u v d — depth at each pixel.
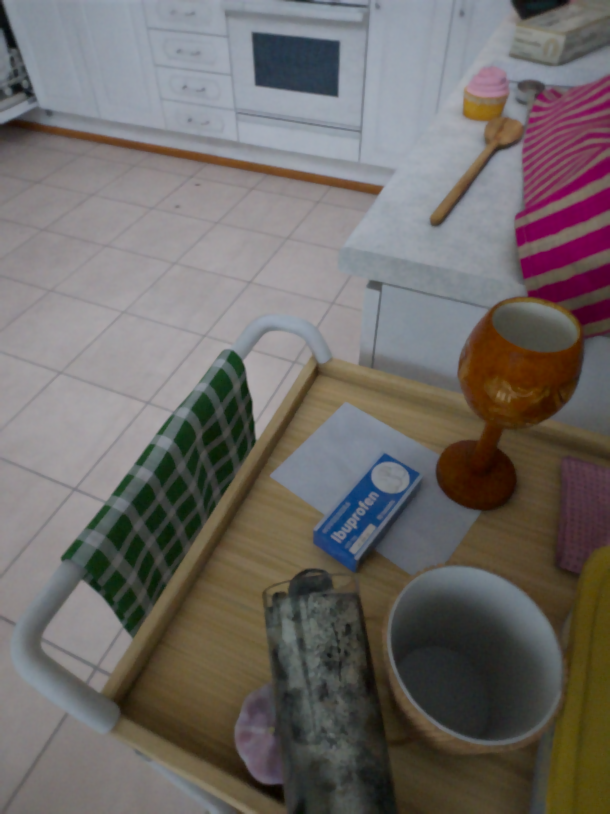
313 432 0.560
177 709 0.389
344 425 0.565
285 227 2.302
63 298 1.991
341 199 2.458
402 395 0.587
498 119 0.727
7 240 2.272
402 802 0.351
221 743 0.375
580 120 0.647
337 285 2.017
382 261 0.538
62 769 1.008
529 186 0.588
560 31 0.870
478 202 0.600
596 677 0.321
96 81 2.606
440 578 0.347
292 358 1.751
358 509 0.469
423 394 0.573
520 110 0.777
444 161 0.670
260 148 2.573
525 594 0.328
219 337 1.828
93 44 2.483
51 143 2.936
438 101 2.067
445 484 0.500
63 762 1.015
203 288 2.019
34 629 0.366
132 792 0.982
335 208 2.404
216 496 0.594
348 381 0.607
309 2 2.037
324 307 1.927
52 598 0.379
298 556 0.467
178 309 1.935
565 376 0.367
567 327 0.394
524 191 0.592
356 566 0.448
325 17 1.967
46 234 2.299
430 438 0.552
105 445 1.524
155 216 2.385
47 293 2.017
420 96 2.071
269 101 2.322
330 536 0.452
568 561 0.444
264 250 2.185
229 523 0.490
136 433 1.551
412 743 0.372
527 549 0.468
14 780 0.997
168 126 2.615
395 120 2.166
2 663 1.136
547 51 0.897
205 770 0.347
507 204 0.595
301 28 2.072
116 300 1.978
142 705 0.391
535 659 0.329
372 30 1.981
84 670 1.124
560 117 0.680
